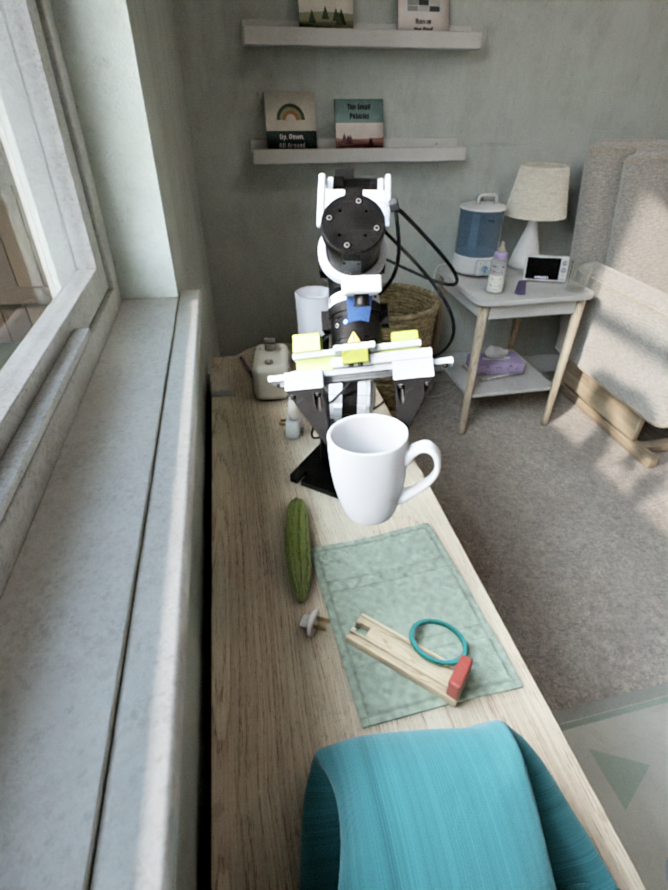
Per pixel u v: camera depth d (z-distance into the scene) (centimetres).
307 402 55.1
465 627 63.8
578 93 186.1
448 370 215.2
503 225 208.9
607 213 196.2
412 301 205.5
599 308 190.9
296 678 58.6
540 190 180.8
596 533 162.8
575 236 203.5
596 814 47.8
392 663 58.5
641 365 173.8
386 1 160.0
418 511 81.6
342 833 36.9
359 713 55.0
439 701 56.1
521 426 213.6
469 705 56.1
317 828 43.1
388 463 49.2
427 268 213.0
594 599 141.9
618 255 195.5
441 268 203.1
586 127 193.4
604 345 190.4
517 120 187.2
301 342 55.1
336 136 174.6
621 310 180.1
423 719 54.9
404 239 204.1
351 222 47.4
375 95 173.8
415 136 183.5
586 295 178.5
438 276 216.0
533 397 233.6
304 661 60.3
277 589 68.8
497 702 56.4
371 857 33.7
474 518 168.1
